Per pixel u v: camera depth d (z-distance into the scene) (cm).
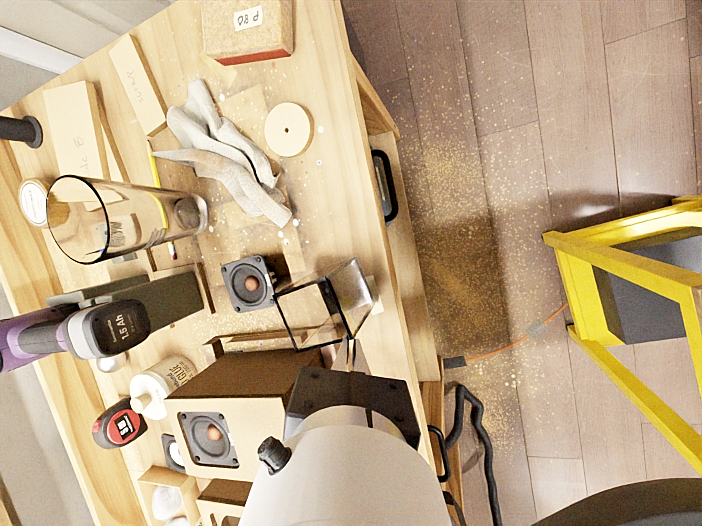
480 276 115.4
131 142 44.1
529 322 113.3
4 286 49.5
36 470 50.9
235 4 32.0
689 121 88.8
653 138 92.0
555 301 109.2
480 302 117.3
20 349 32.2
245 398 30.4
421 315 106.7
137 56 39.5
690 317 44.3
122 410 53.3
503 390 121.4
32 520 49.5
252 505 11.2
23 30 59.6
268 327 43.1
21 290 50.7
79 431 54.8
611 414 110.8
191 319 47.4
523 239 108.4
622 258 59.9
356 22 111.3
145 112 40.8
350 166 34.8
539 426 119.7
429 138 111.4
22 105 49.7
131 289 35.1
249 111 37.4
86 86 41.8
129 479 61.1
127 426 53.0
